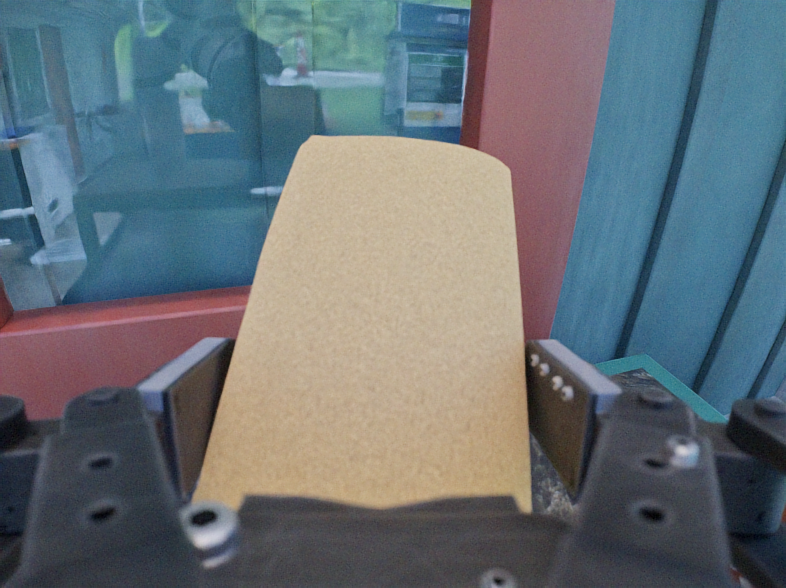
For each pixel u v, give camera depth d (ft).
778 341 2.730
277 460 0.281
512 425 0.318
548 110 1.191
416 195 0.420
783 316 2.644
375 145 0.461
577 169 1.309
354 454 0.282
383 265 0.370
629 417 0.207
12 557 0.181
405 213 0.405
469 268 0.380
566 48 1.121
